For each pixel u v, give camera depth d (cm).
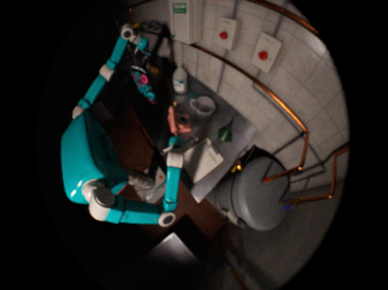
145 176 107.8
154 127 89.3
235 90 68.4
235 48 48.1
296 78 31.8
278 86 42.2
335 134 23.4
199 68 82.3
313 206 35.8
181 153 44.4
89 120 39.0
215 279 53.0
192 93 104.6
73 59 138.1
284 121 49.3
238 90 66.3
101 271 77.6
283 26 22.6
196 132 87.7
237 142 84.6
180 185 154.3
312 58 20.5
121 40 38.0
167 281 67.4
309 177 44.5
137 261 79.6
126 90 111.8
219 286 43.7
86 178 26.6
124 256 100.9
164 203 46.2
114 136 186.5
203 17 47.1
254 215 48.8
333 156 24.7
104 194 28.6
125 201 35.8
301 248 25.0
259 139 74.4
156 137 85.4
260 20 28.2
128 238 115.2
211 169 75.0
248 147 90.4
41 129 72.7
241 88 63.3
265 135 67.4
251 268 41.8
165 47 97.0
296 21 16.8
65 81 151.8
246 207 51.4
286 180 56.1
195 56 76.5
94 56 183.4
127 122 200.3
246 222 51.4
